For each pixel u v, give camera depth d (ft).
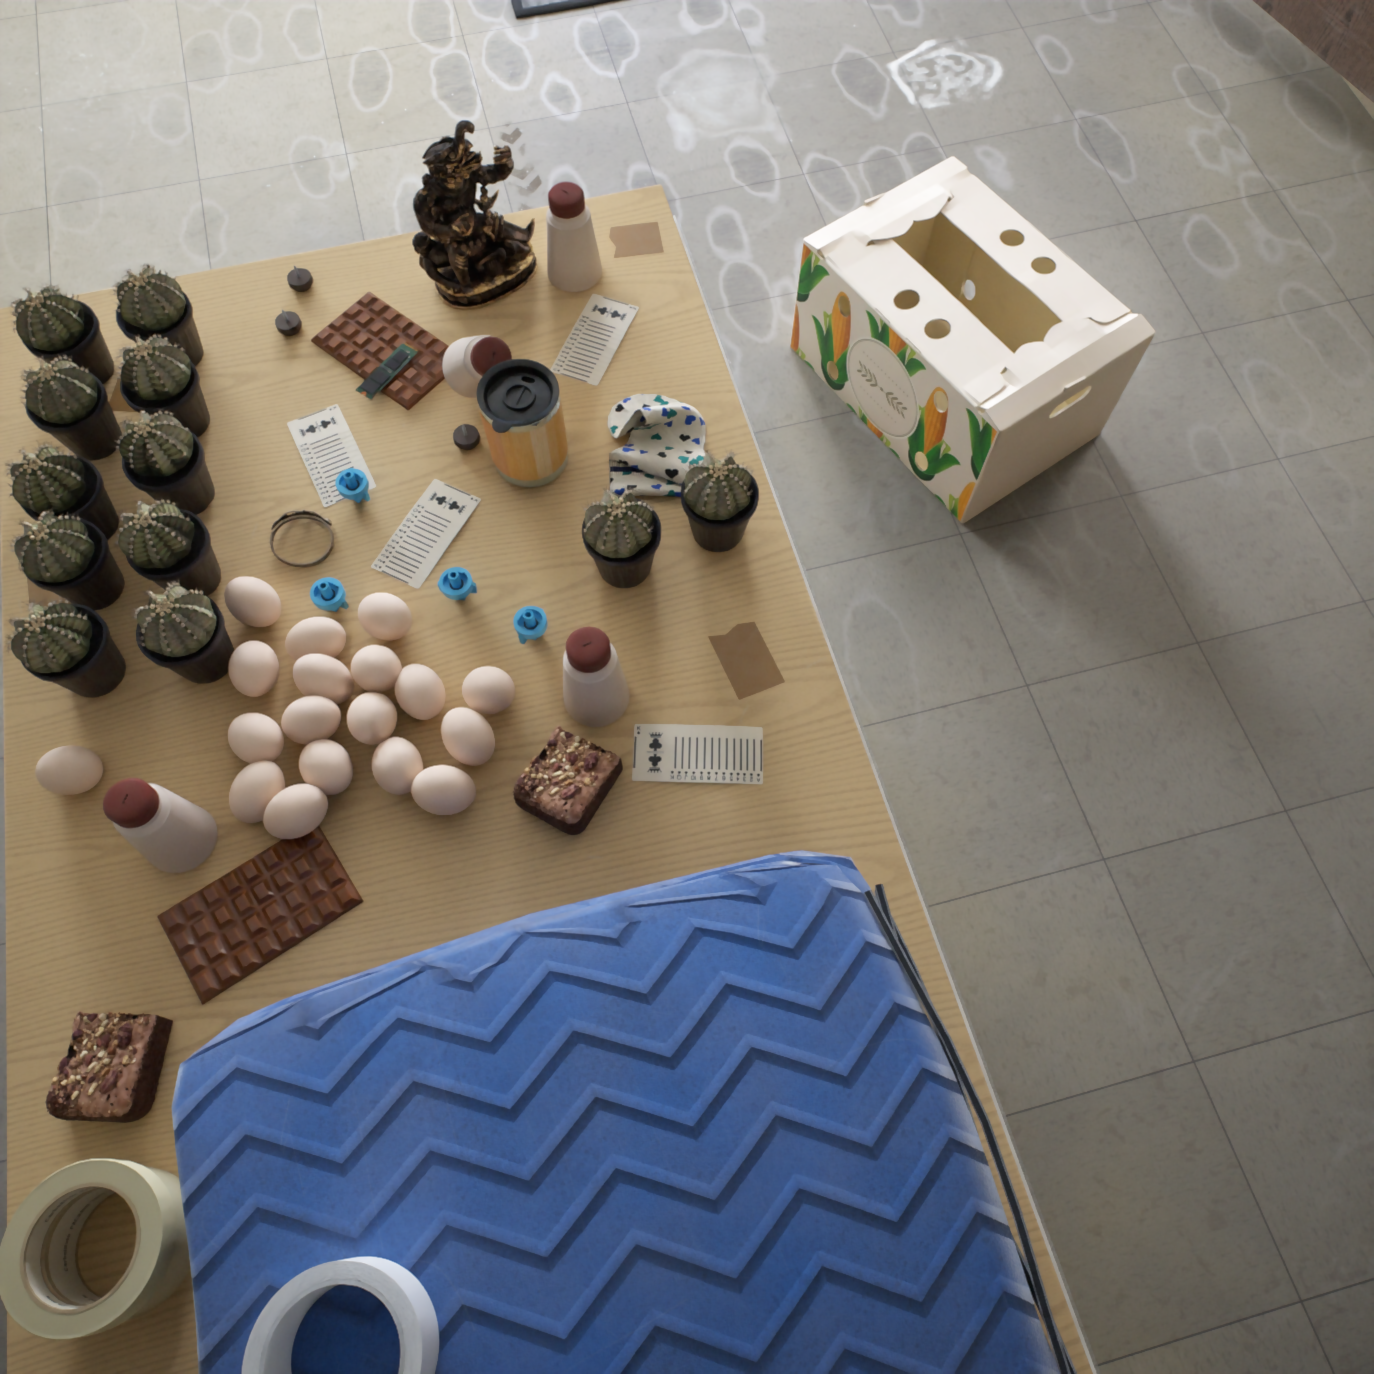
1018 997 5.331
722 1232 2.300
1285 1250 4.884
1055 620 6.189
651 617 3.522
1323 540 6.402
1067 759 5.842
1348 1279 4.838
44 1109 2.915
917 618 6.196
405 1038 2.483
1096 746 5.872
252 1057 2.476
